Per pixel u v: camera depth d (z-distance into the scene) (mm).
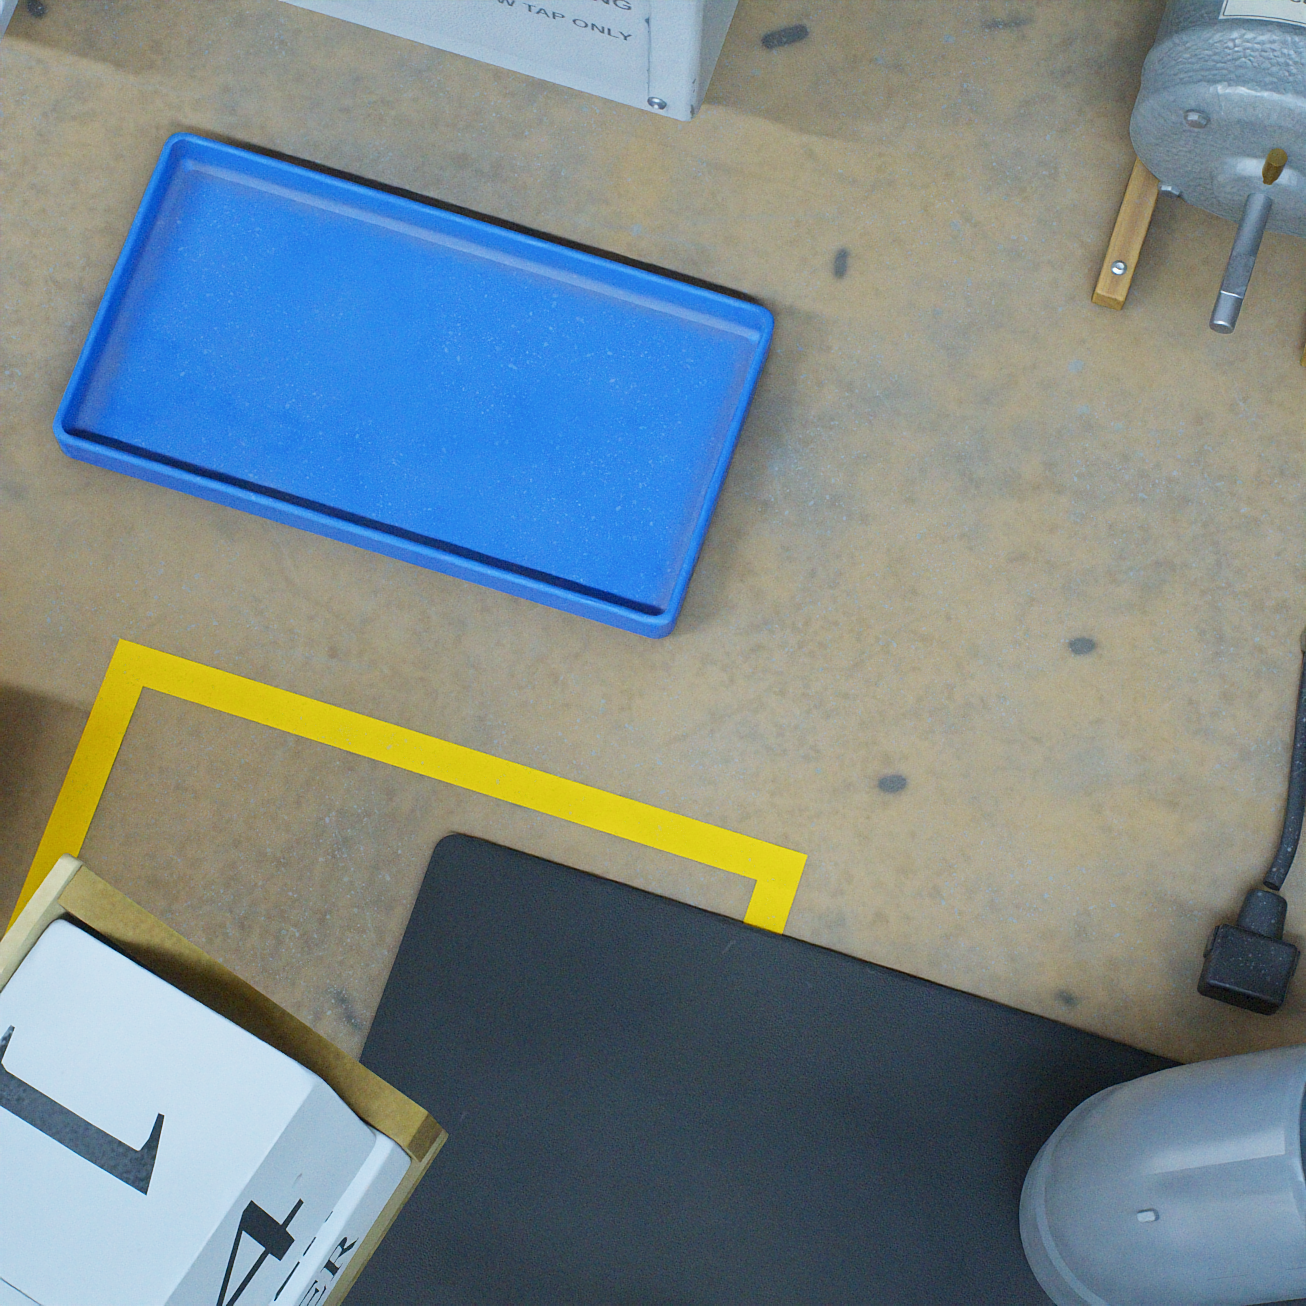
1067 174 1133
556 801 1073
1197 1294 945
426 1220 1034
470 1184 1037
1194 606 1092
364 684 1083
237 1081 682
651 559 1092
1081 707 1083
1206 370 1114
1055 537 1098
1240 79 1048
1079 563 1096
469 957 1056
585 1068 1047
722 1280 1029
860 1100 1045
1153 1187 936
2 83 1139
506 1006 1052
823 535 1098
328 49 1143
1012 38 1146
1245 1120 921
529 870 1064
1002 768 1077
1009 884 1067
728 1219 1034
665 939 1058
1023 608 1092
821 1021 1051
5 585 1091
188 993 714
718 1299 1028
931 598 1092
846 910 1064
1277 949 1044
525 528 1095
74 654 1085
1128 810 1074
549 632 1088
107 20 1146
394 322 1114
